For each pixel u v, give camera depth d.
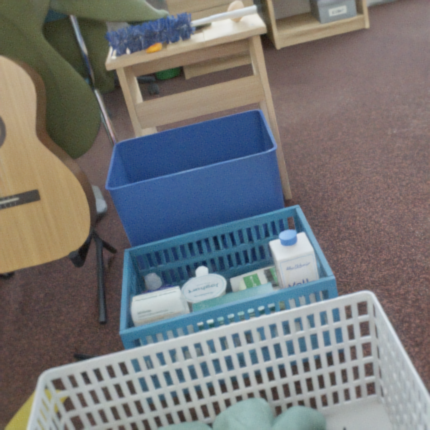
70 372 0.992
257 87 1.680
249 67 3.102
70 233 1.460
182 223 1.451
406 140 1.990
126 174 1.660
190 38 1.643
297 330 1.207
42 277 1.709
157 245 1.383
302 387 1.054
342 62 2.855
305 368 1.196
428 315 1.255
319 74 2.771
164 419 1.047
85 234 1.463
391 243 1.504
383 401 1.064
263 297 1.127
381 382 1.049
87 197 1.461
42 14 1.482
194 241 1.395
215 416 1.057
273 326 1.159
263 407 0.966
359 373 1.060
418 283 1.350
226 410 0.976
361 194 1.744
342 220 1.644
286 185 1.792
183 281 1.435
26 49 1.531
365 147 2.008
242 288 1.328
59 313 1.537
